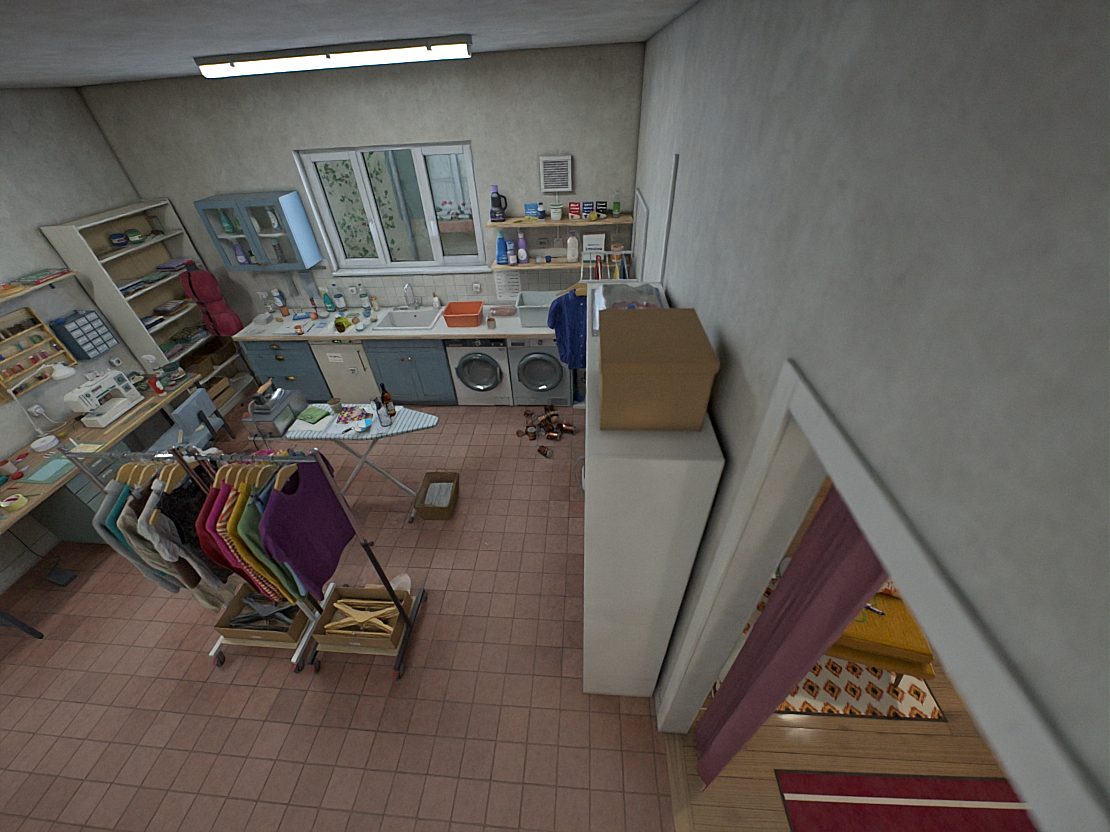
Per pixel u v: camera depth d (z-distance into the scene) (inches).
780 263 35.18
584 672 84.67
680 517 51.80
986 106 16.81
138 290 144.92
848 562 35.54
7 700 95.43
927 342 19.86
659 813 76.16
